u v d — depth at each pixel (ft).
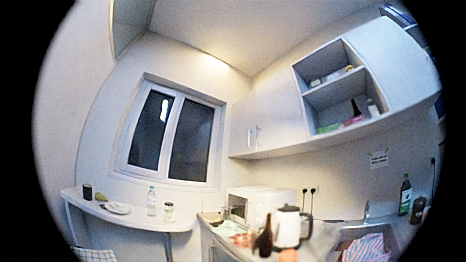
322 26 2.660
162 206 2.175
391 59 0.527
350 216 1.264
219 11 2.773
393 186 0.674
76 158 0.857
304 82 2.871
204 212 2.785
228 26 3.394
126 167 2.107
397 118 0.688
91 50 0.692
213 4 2.483
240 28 3.472
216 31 3.591
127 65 2.327
